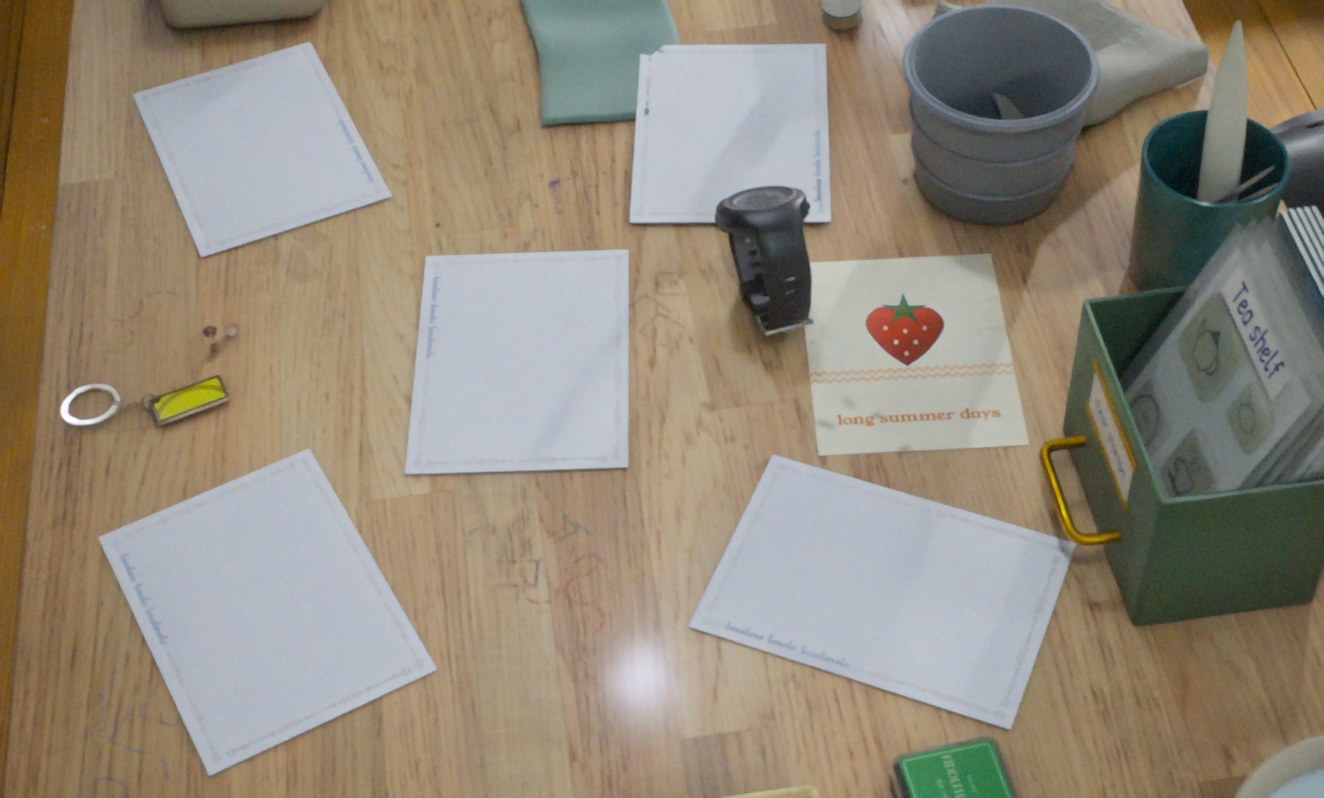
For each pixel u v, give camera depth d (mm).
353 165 1211
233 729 950
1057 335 1101
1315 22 2658
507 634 982
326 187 1199
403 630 985
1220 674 953
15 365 2327
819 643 971
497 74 1265
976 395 1074
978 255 1144
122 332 1127
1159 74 1219
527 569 1008
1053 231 1155
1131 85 1209
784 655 967
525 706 955
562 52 1268
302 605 997
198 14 1293
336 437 1070
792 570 1000
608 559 1011
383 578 1006
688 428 1066
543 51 1269
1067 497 1027
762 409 1073
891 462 1046
